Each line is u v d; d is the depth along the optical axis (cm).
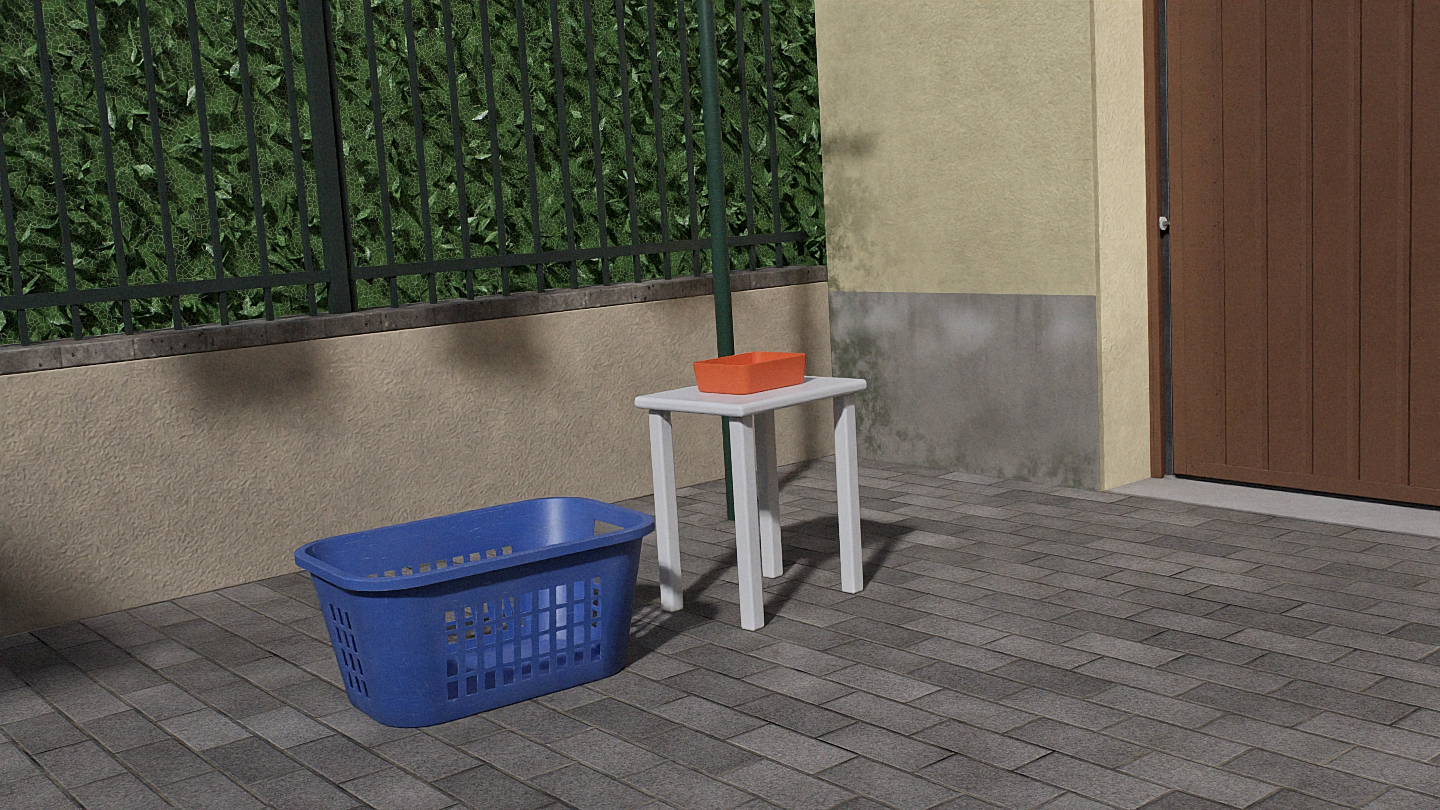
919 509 372.8
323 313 361.3
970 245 403.7
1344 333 348.9
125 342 315.7
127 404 316.9
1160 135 384.6
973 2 391.3
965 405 413.0
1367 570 293.2
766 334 435.1
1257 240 363.4
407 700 233.5
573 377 391.5
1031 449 396.7
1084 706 227.3
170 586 325.8
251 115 339.3
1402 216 335.2
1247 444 372.9
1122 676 239.9
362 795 209.3
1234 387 373.6
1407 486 342.0
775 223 447.5
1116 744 211.4
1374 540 315.9
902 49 413.2
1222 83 365.0
